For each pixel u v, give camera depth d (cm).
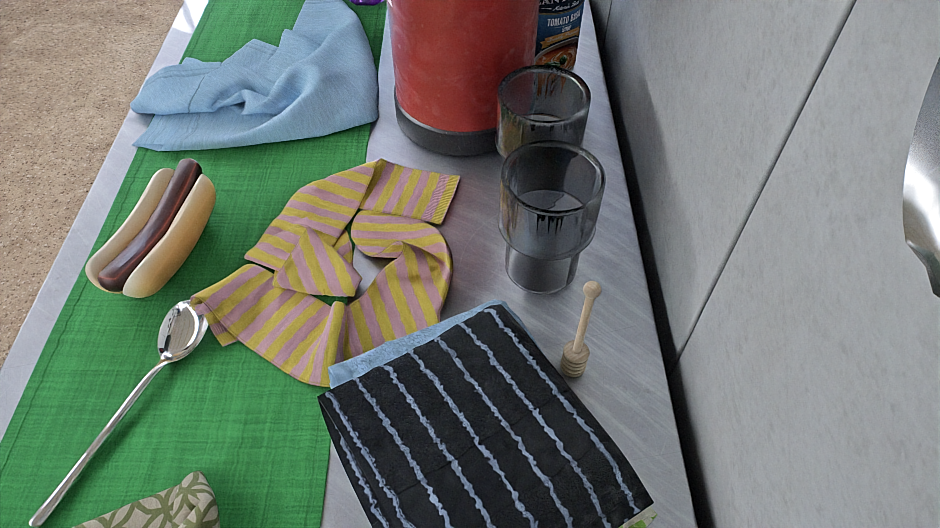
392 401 46.3
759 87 39.5
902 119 26.4
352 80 72.4
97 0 250.7
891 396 27.1
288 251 59.6
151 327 55.6
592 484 43.1
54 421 50.3
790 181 35.6
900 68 26.6
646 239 64.5
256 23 83.9
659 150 60.2
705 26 48.5
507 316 50.5
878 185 28.0
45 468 48.1
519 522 41.6
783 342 36.4
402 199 64.6
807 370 33.8
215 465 48.2
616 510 43.4
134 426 50.1
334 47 76.2
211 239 61.6
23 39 234.7
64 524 45.6
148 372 52.9
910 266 25.9
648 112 63.9
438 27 57.4
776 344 37.2
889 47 27.3
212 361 53.6
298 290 56.7
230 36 82.1
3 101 213.2
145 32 237.5
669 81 57.2
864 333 28.9
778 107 37.0
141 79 220.4
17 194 187.4
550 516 42.1
